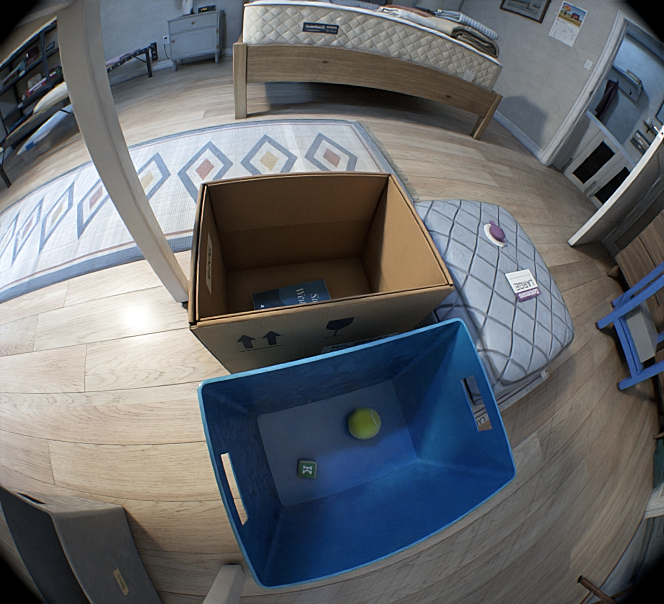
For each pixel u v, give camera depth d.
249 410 0.419
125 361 0.470
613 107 1.167
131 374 0.461
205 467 0.410
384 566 0.349
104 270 0.560
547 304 0.481
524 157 1.555
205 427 0.237
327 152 0.934
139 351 0.489
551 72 1.080
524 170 1.380
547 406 0.577
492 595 0.273
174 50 1.338
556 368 0.647
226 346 0.337
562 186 1.536
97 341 0.471
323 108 1.185
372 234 0.583
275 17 0.614
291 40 0.738
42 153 0.831
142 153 0.822
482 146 1.368
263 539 0.236
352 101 1.310
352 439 0.485
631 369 0.579
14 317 0.402
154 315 0.536
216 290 0.417
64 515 0.131
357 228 0.592
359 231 0.604
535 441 0.521
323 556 0.215
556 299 0.500
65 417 0.358
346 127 1.080
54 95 0.516
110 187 0.246
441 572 0.337
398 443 0.492
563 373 0.641
